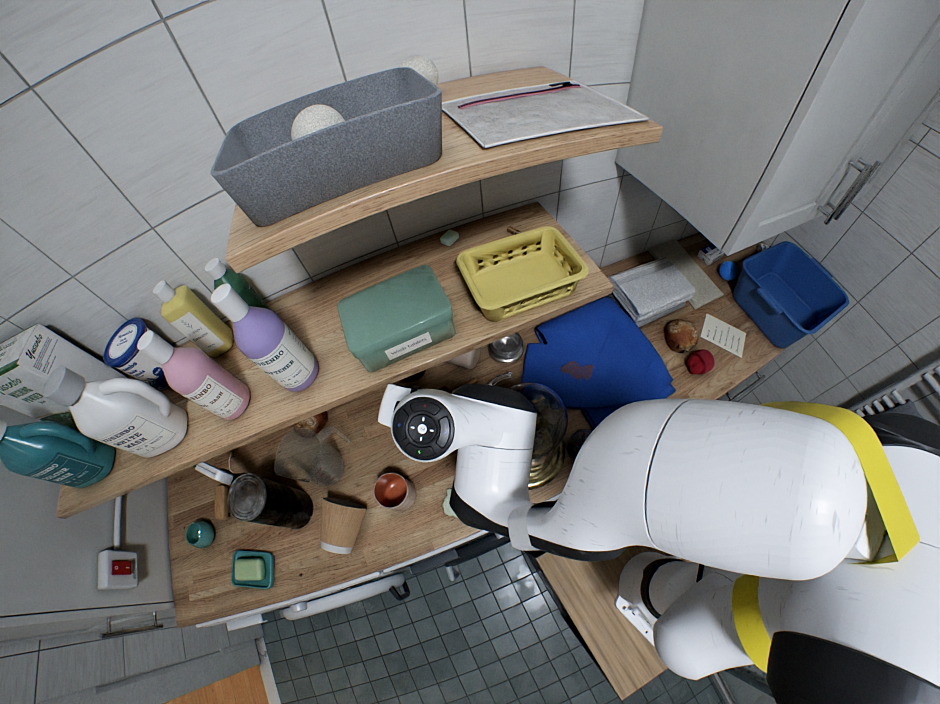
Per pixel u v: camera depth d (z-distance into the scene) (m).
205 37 0.277
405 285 0.544
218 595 0.616
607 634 0.583
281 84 0.370
